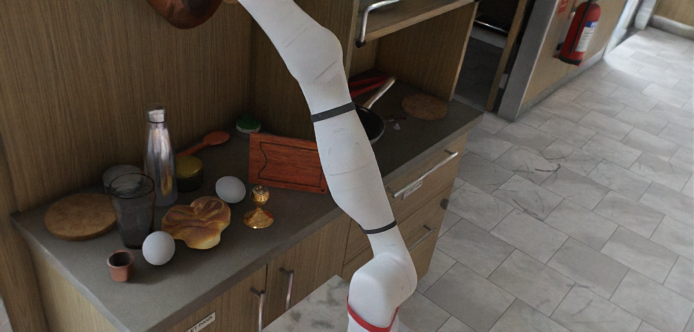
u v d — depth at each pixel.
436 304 2.463
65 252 1.225
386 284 0.974
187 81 1.486
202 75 1.516
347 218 1.576
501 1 5.058
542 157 3.550
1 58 1.111
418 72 2.032
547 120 3.952
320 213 1.426
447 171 2.019
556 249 2.858
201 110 1.571
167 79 1.434
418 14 1.567
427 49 1.972
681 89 4.648
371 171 0.955
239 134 1.648
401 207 1.845
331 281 1.403
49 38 1.163
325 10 1.377
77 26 1.196
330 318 1.312
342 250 1.649
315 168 1.447
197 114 1.567
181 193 1.425
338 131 0.952
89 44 1.234
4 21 1.084
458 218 2.959
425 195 1.963
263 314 1.371
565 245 2.892
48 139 1.265
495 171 3.360
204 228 1.271
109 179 1.372
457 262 2.691
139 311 1.125
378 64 2.134
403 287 0.996
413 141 1.759
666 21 5.721
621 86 4.558
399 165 1.643
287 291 1.427
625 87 4.551
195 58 1.471
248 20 1.551
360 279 0.993
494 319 2.438
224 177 1.401
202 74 1.514
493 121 3.851
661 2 5.682
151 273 1.205
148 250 1.190
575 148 3.687
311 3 1.397
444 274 2.615
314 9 1.398
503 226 2.952
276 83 1.594
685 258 2.927
